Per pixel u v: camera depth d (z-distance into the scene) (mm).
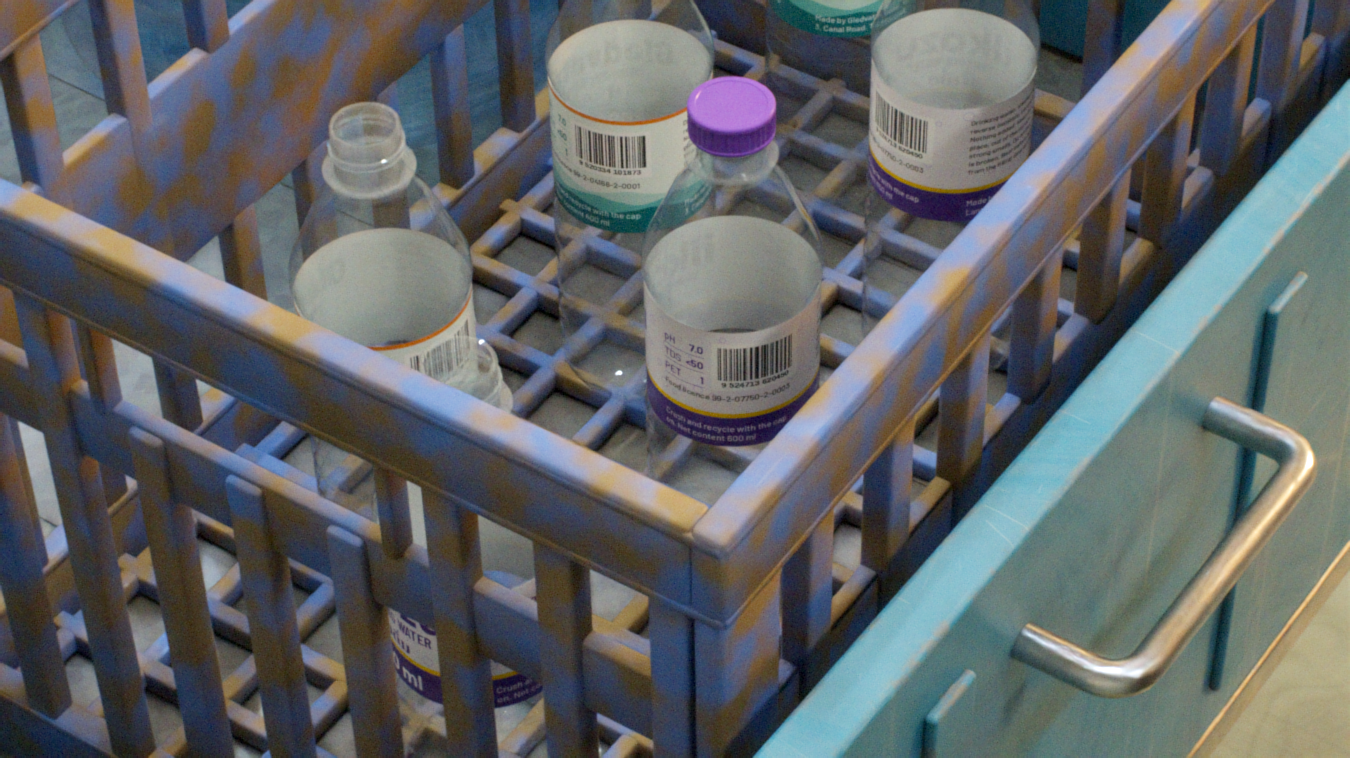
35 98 1089
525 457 874
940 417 980
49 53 1500
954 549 911
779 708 940
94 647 1093
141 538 1251
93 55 1500
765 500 859
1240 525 976
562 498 875
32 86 1085
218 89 1181
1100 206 1017
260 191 1231
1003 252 943
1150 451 983
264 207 1416
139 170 1157
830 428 880
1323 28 1158
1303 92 1161
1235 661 1157
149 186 1166
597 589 1242
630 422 1311
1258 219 1015
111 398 994
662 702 909
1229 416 1012
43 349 991
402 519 940
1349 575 2000
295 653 1028
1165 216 1068
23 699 1153
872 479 942
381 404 899
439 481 905
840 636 961
